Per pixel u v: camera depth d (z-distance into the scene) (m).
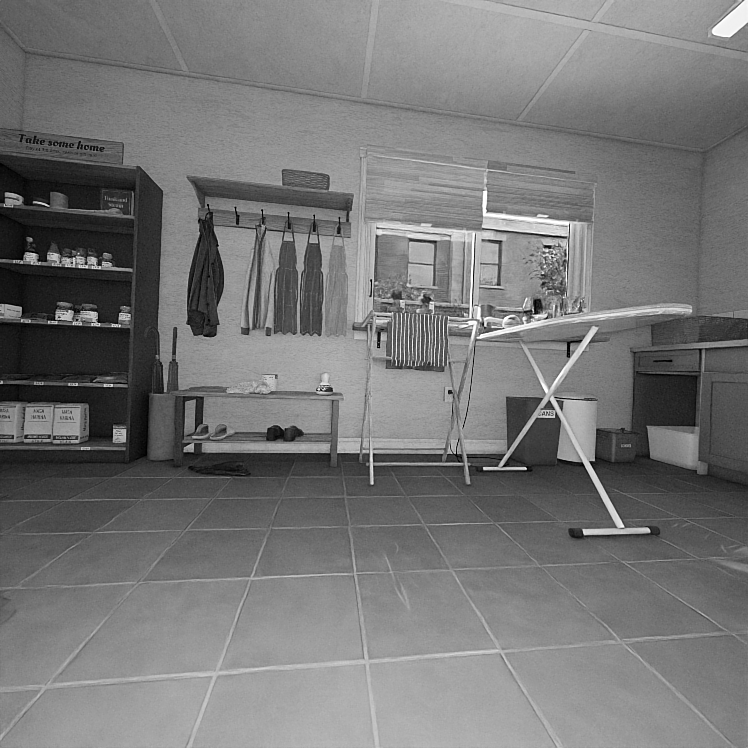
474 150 2.594
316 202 2.357
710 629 0.838
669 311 1.105
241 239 2.367
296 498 1.573
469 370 2.601
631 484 1.986
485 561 1.104
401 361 1.804
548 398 1.699
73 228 2.186
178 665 0.680
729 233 2.661
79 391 2.213
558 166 2.690
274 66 2.208
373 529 1.296
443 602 0.898
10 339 2.097
